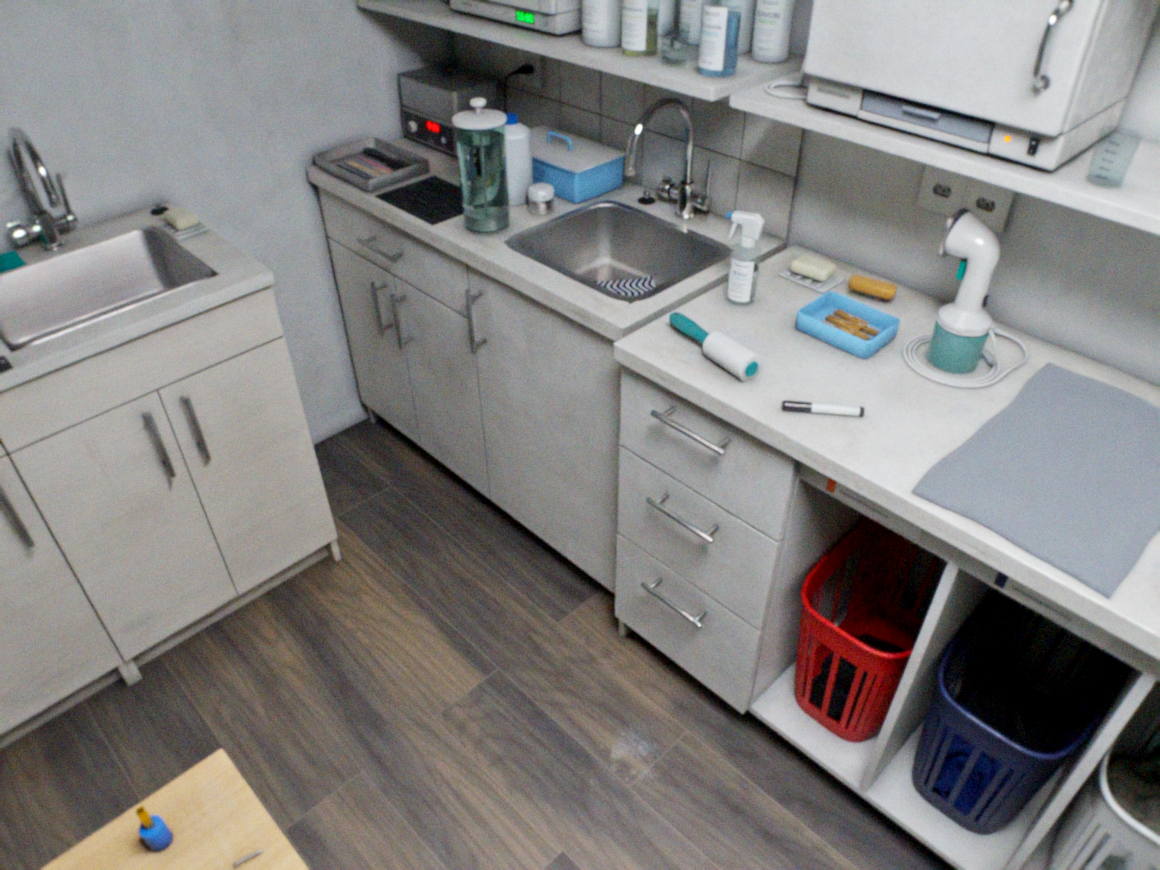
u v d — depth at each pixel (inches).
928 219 65.32
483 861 67.70
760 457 57.83
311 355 103.01
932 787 65.07
